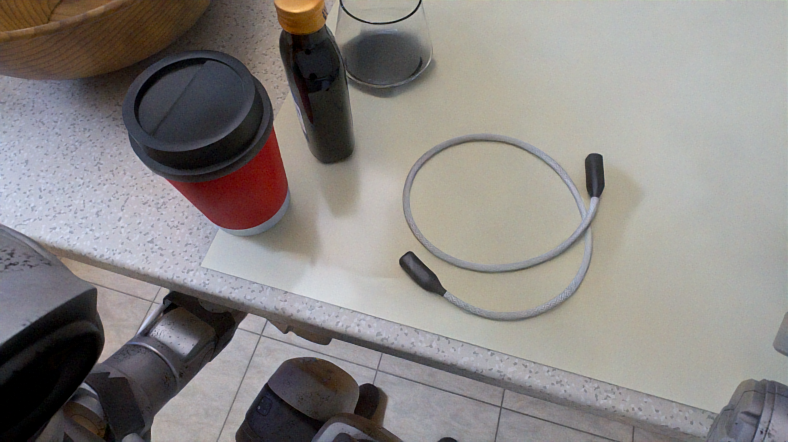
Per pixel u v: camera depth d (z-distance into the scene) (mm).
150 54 390
